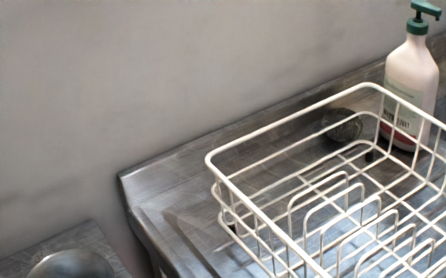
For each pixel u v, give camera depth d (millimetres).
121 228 809
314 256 680
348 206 750
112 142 722
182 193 794
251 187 802
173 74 723
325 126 864
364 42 909
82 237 734
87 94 664
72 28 608
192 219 758
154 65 699
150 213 765
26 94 616
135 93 704
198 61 735
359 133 852
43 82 621
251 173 824
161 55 697
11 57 583
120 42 654
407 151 838
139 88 704
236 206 739
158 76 711
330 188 748
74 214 746
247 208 767
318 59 865
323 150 858
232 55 763
